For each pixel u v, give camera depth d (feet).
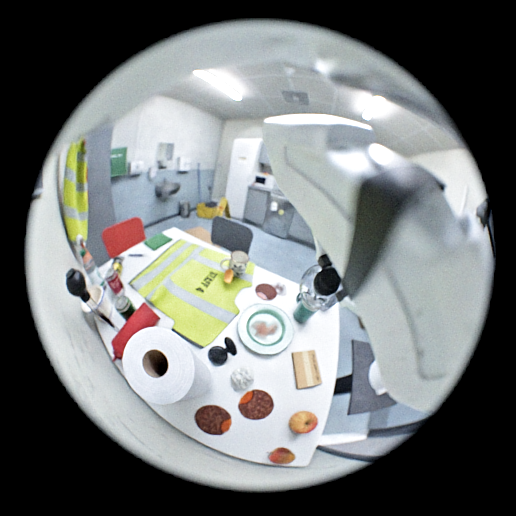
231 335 1.245
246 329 1.300
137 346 0.365
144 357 0.347
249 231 3.053
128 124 2.094
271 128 0.166
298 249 8.409
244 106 5.144
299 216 7.981
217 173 10.328
